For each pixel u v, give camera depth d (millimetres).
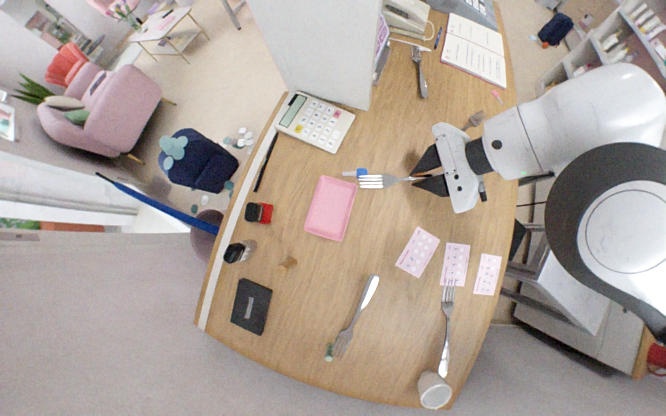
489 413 228
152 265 402
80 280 177
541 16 1894
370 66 269
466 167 236
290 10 201
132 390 97
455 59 436
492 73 428
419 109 400
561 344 544
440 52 455
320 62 291
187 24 1689
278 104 402
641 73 58
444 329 279
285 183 353
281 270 257
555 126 126
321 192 346
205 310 279
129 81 803
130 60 1537
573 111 108
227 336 267
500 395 284
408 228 333
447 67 440
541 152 142
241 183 352
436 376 227
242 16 1640
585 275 66
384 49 444
